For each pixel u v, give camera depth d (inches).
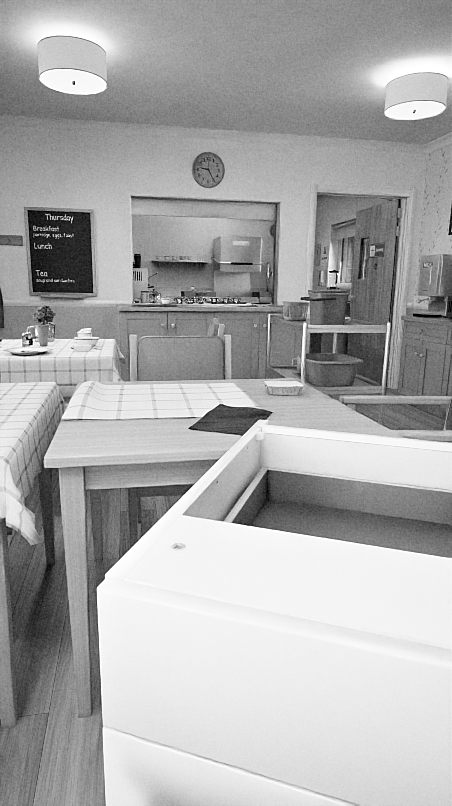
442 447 33.00
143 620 16.66
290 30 114.37
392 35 115.99
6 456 44.93
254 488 31.50
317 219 325.08
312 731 15.51
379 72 136.08
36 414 59.85
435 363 174.60
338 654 14.71
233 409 61.59
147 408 61.93
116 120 179.18
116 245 192.34
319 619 15.57
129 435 51.60
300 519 32.14
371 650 14.39
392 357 225.19
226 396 68.66
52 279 190.22
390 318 224.88
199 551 19.36
